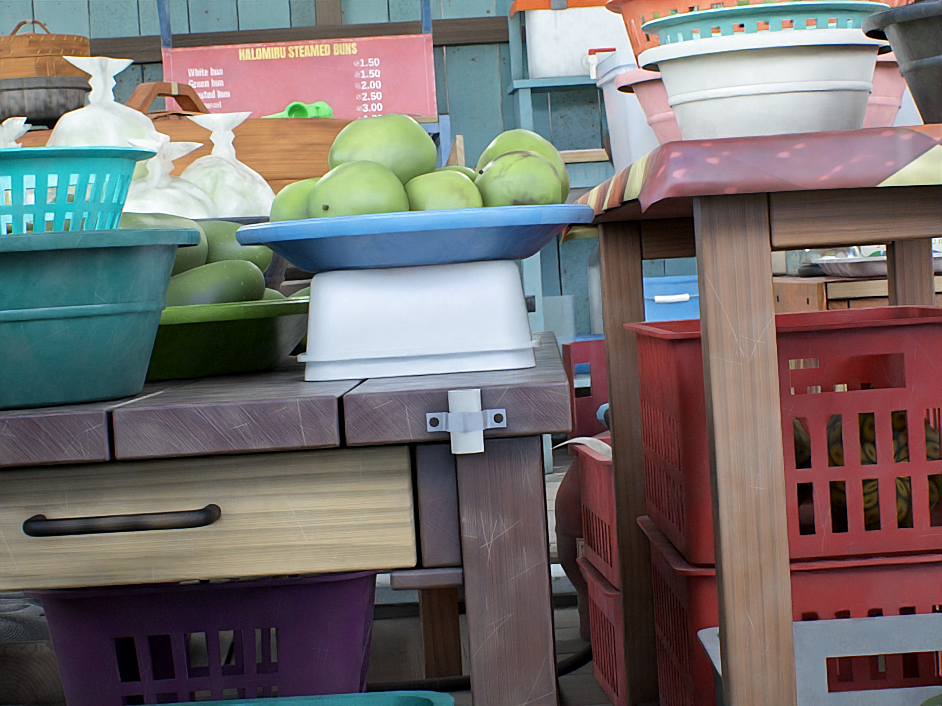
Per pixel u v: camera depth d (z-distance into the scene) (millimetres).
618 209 1761
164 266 1340
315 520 1264
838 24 1497
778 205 1284
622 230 2193
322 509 1264
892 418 1832
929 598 1770
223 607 1800
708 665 1773
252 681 1812
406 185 1428
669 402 1856
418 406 1232
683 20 1507
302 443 1233
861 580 1769
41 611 2876
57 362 1285
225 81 5696
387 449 1262
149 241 1291
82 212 1312
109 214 1397
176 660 1808
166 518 1230
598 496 2418
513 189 1428
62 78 5311
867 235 1285
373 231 1361
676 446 1822
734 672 1292
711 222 1284
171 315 1511
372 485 1263
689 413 1769
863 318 2159
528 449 1248
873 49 1526
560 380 1231
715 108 1511
